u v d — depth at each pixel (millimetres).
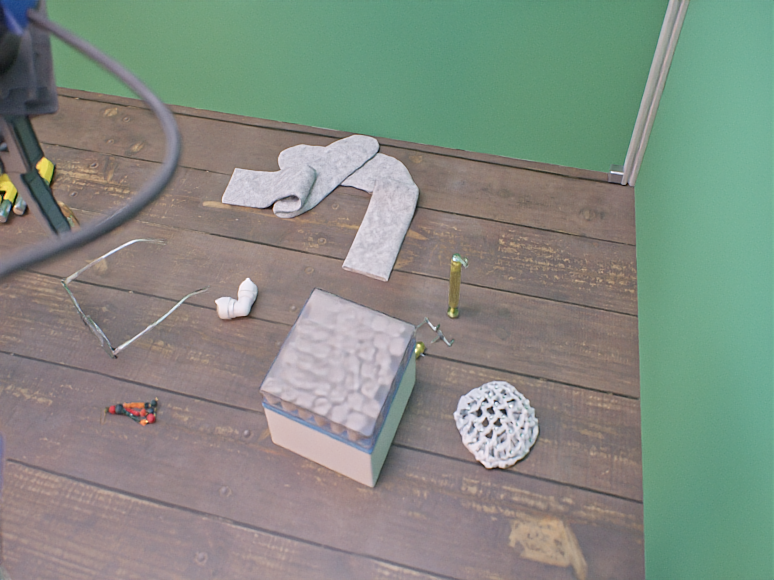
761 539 418
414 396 791
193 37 1036
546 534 691
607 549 681
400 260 919
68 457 752
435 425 768
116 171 1039
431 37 939
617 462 737
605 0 847
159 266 920
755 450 445
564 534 691
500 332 844
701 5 744
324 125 1088
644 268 855
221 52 1042
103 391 803
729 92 603
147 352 835
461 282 894
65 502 721
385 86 1011
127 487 730
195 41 1040
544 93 954
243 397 795
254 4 972
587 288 884
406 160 1042
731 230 549
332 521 703
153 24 1038
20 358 834
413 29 938
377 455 704
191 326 858
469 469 735
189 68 1078
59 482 735
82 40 388
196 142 1077
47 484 734
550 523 698
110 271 916
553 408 778
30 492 729
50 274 915
